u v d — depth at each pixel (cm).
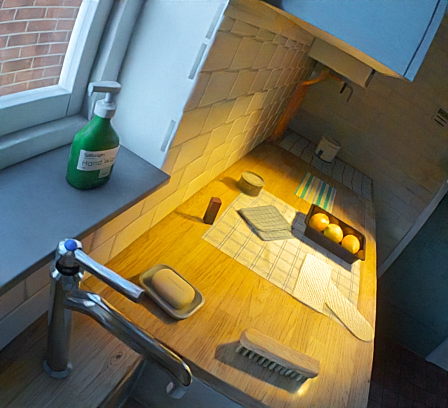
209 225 90.5
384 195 194.4
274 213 107.7
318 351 69.1
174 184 77.6
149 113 62.0
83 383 44.2
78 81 55.5
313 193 136.4
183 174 79.7
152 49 57.0
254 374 58.5
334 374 65.0
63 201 46.8
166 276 65.0
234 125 96.2
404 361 210.8
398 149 182.0
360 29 51.0
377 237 205.4
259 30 68.5
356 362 70.1
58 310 34.3
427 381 199.2
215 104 71.8
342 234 107.7
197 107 64.0
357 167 195.4
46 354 44.4
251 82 86.4
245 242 90.9
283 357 58.8
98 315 32.1
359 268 104.3
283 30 86.8
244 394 54.5
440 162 173.7
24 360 42.1
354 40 52.2
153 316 60.5
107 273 30.1
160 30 55.2
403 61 50.1
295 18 61.8
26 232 39.3
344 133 191.5
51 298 33.7
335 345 72.4
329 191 145.8
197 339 60.3
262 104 113.6
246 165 131.2
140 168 62.5
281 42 89.7
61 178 50.6
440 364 216.6
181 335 59.6
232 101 81.3
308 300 81.1
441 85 158.3
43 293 47.0
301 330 72.5
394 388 185.1
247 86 85.2
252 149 147.6
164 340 57.2
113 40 53.7
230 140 102.3
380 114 179.1
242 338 59.8
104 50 55.0
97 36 52.7
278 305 76.4
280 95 134.7
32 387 39.3
